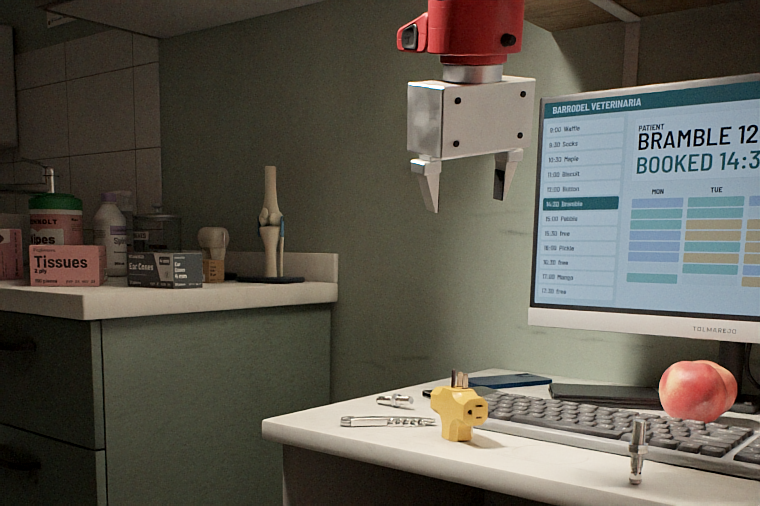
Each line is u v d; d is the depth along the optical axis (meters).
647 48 1.240
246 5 1.656
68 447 1.333
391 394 1.199
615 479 0.774
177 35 1.904
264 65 1.746
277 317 1.570
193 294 1.385
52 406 1.349
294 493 1.038
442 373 1.548
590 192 1.144
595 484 0.757
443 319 1.532
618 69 1.272
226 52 1.814
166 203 2.007
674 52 1.216
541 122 1.179
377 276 1.619
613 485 0.755
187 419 1.422
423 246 1.541
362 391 1.679
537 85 1.359
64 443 1.339
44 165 2.108
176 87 1.934
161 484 1.393
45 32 2.252
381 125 1.570
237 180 1.839
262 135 1.774
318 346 1.674
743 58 1.158
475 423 0.890
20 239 1.635
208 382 1.450
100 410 1.282
